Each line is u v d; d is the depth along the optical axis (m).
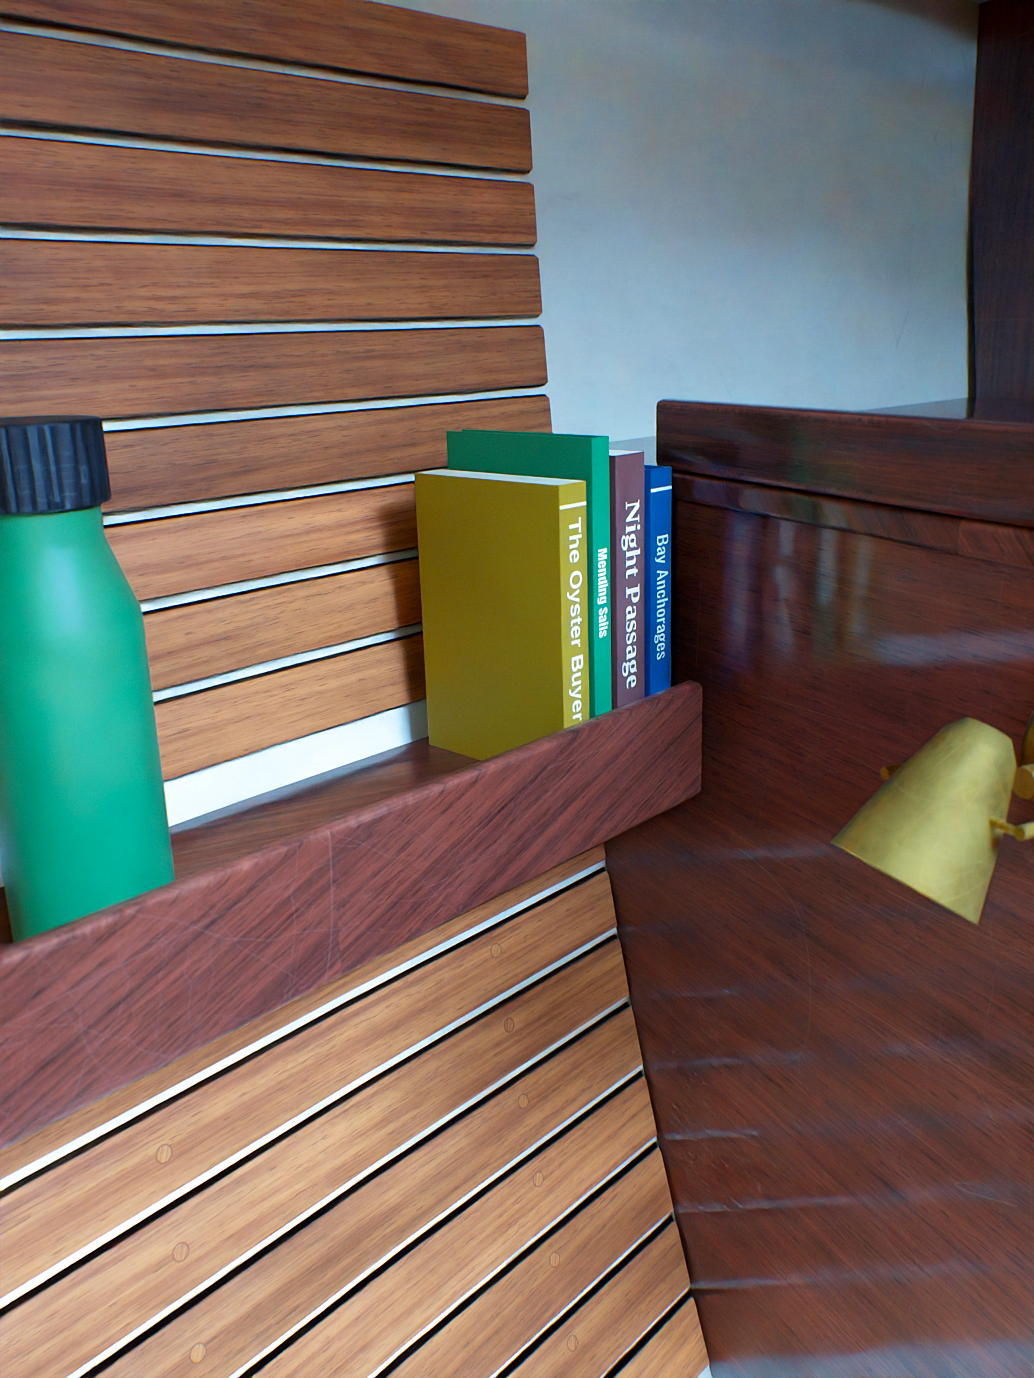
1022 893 0.578
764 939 0.785
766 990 0.791
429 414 0.856
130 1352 0.656
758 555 0.728
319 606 0.792
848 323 1.239
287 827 0.693
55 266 0.662
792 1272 0.814
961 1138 0.643
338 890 0.573
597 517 0.718
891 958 0.673
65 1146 0.657
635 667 0.772
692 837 0.848
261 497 0.775
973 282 1.389
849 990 0.711
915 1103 0.673
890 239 1.272
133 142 0.704
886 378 1.292
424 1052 0.827
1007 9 1.276
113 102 0.679
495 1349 0.815
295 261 0.772
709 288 1.087
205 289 0.728
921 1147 0.674
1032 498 0.523
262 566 0.761
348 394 0.806
